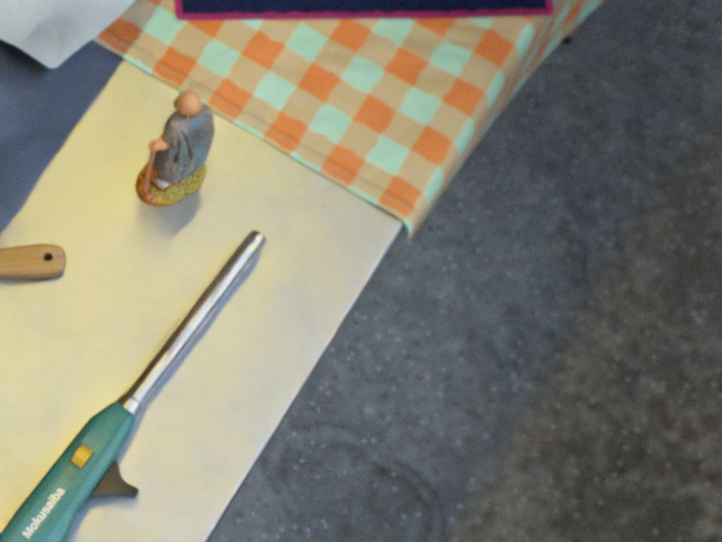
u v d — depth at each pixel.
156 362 1.026
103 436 1.006
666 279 1.985
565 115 2.040
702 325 1.970
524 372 1.947
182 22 1.107
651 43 2.070
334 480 1.905
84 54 1.099
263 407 1.037
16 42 1.086
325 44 1.106
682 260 1.992
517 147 2.026
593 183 2.016
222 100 1.092
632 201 2.011
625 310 1.972
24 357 1.041
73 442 1.006
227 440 1.030
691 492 1.914
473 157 2.020
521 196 2.008
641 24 2.077
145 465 1.024
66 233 1.064
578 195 2.011
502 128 2.032
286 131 1.087
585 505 1.906
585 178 2.017
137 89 1.093
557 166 2.021
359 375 1.940
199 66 1.098
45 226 1.065
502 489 1.908
